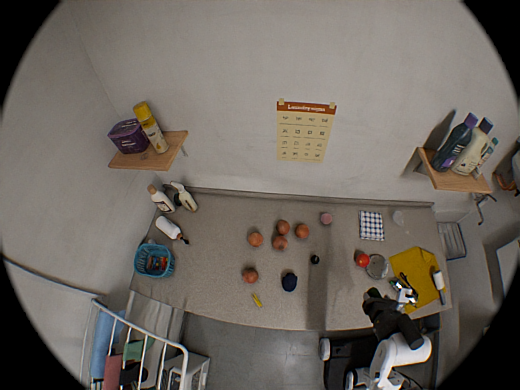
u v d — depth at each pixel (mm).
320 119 628
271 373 1053
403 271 740
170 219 1025
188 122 712
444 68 345
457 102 410
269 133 717
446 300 575
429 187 816
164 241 940
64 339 291
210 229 979
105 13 317
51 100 338
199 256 888
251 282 753
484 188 456
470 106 394
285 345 1210
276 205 1048
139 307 820
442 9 209
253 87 564
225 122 697
